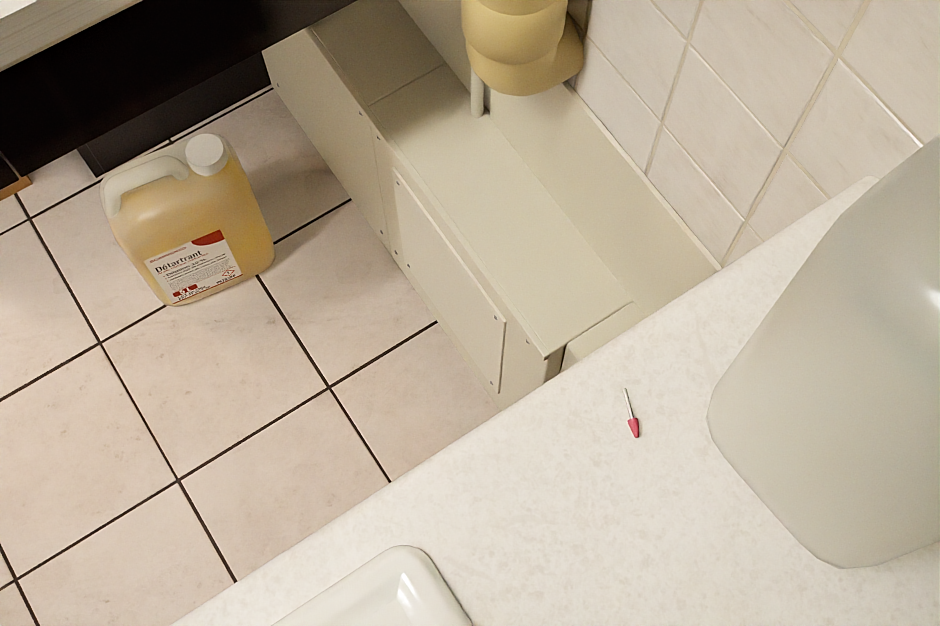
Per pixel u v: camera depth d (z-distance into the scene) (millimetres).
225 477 1446
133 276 1561
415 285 1529
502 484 566
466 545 554
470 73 1162
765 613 540
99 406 1484
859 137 635
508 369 1288
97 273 1563
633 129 897
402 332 1527
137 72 816
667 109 828
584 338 1085
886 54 575
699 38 730
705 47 729
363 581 532
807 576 548
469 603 542
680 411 581
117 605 1381
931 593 544
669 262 966
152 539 1414
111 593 1387
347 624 527
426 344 1520
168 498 1435
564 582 546
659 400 584
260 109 1671
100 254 1574
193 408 1483
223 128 1658
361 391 1493
